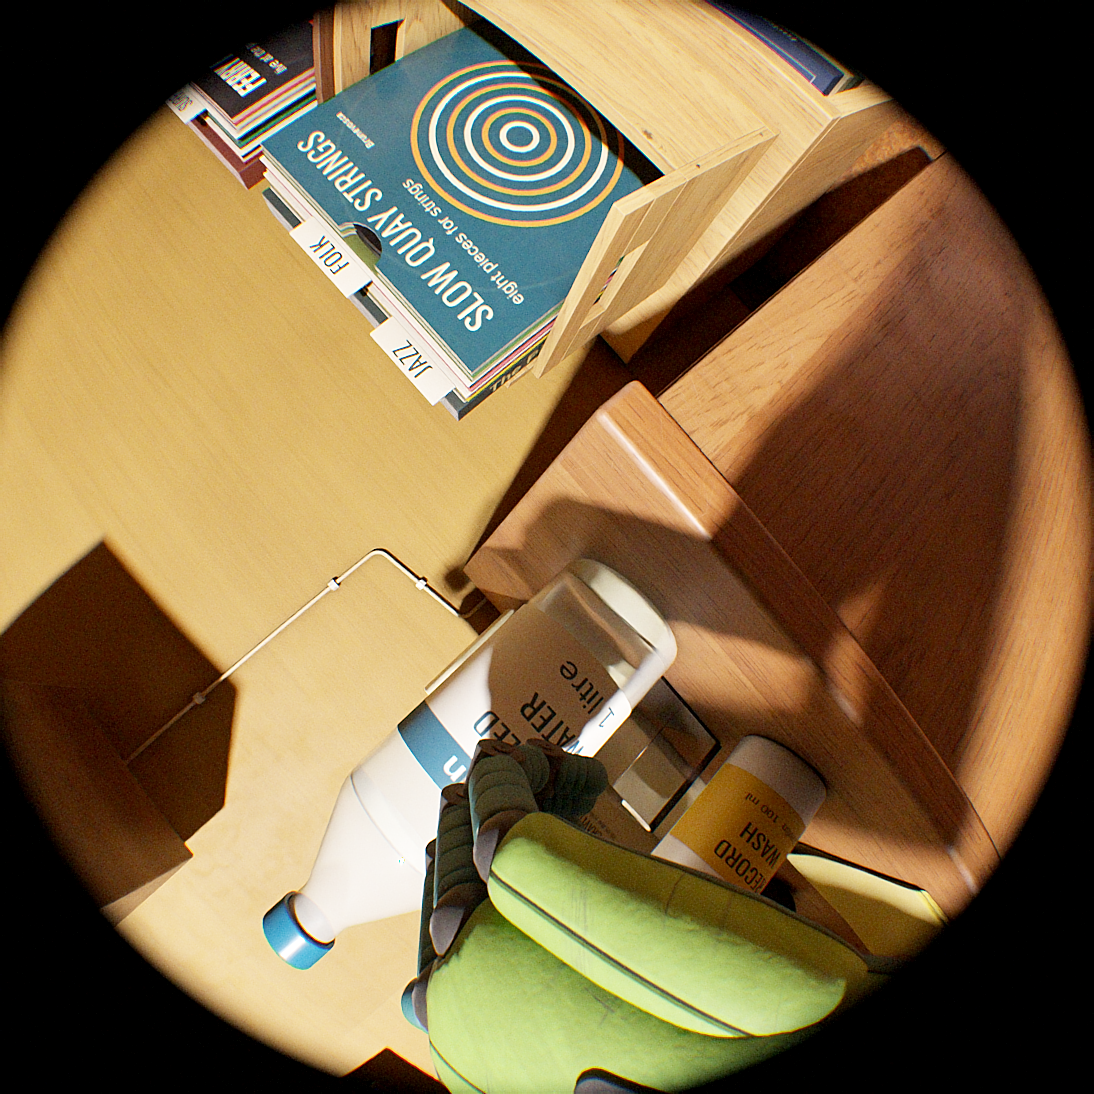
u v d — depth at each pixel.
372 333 0.445
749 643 0.212
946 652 0.222
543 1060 0.064
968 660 0.225
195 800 0.519
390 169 0.423
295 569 0.595
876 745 0.189
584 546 0.278
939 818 0.190
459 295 0.422
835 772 0.229
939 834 0.191
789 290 0.239
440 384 0.449
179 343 0.608
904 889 0.245
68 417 0.555
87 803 0.367
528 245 0.432
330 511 0.618
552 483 0.254
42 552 0.521
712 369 0.216
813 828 0.303
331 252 0.427
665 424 0.190
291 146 0.414
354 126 0.422
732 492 0.192
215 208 0.653
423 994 0.090
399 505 0.641
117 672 0.522
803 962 0.058
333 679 0.583
